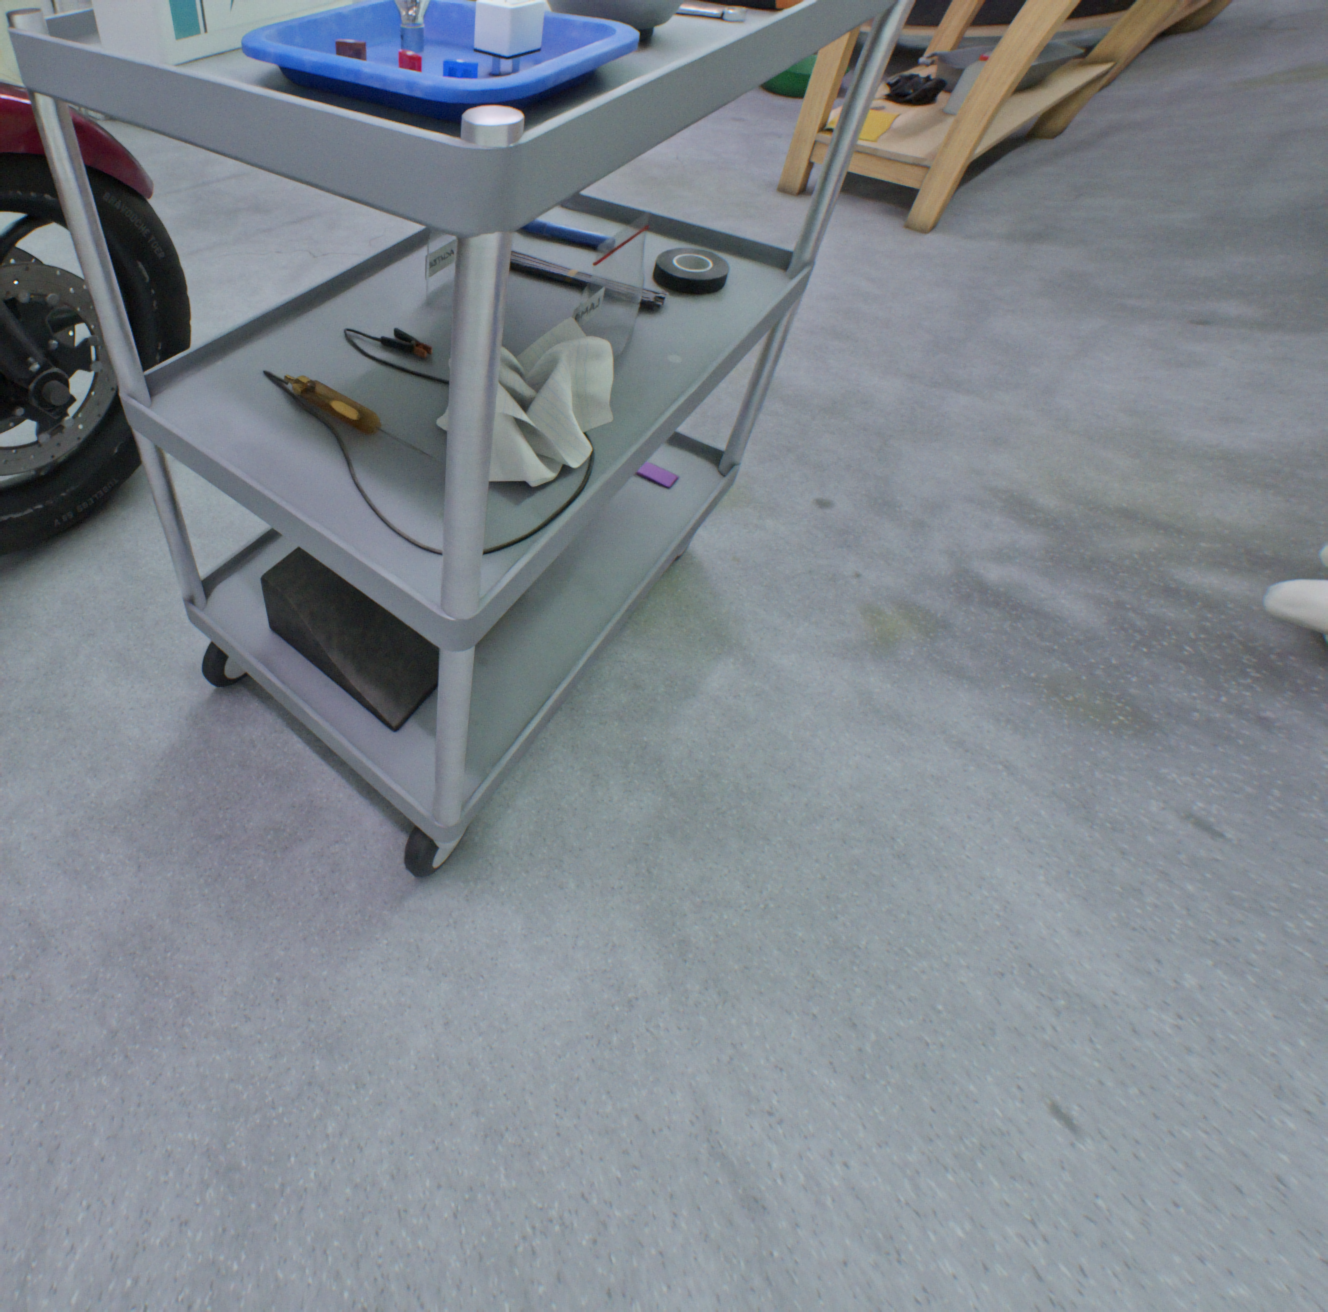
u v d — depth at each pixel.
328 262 1.950
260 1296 0.625
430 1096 0.681
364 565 0.539
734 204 2.134
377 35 0.514
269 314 0.821
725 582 1.114
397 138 0.324
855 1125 0.685
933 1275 0.653
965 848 0.831
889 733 0.926
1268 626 1.060
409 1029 0.715
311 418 0.704
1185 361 1.491
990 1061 0.722
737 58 0.436
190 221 2.167
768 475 1.285
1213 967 0.796
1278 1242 0.704
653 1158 0.660
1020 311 1.657
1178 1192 0.704
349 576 0.565
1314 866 0.867
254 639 0.882
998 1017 0.741
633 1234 0.639
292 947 0.771
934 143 1.970
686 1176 0.656
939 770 0.891
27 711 0.987
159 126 0.441
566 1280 0.626
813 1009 0.727
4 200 0.948
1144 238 1.868
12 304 1.110
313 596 0.820
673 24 0.547
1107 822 0.865
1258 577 1.116
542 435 0.629
